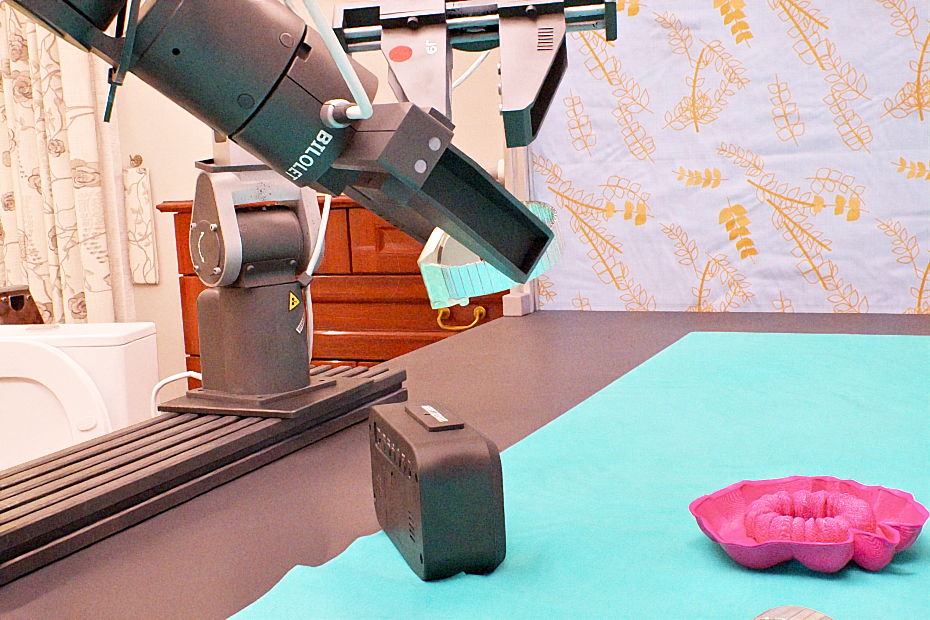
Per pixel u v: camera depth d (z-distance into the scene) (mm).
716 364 1220
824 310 1514
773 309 1540
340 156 496
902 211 1459
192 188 3118
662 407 1046
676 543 702
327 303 2519
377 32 659
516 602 615
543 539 704
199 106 488
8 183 3191
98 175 3106
